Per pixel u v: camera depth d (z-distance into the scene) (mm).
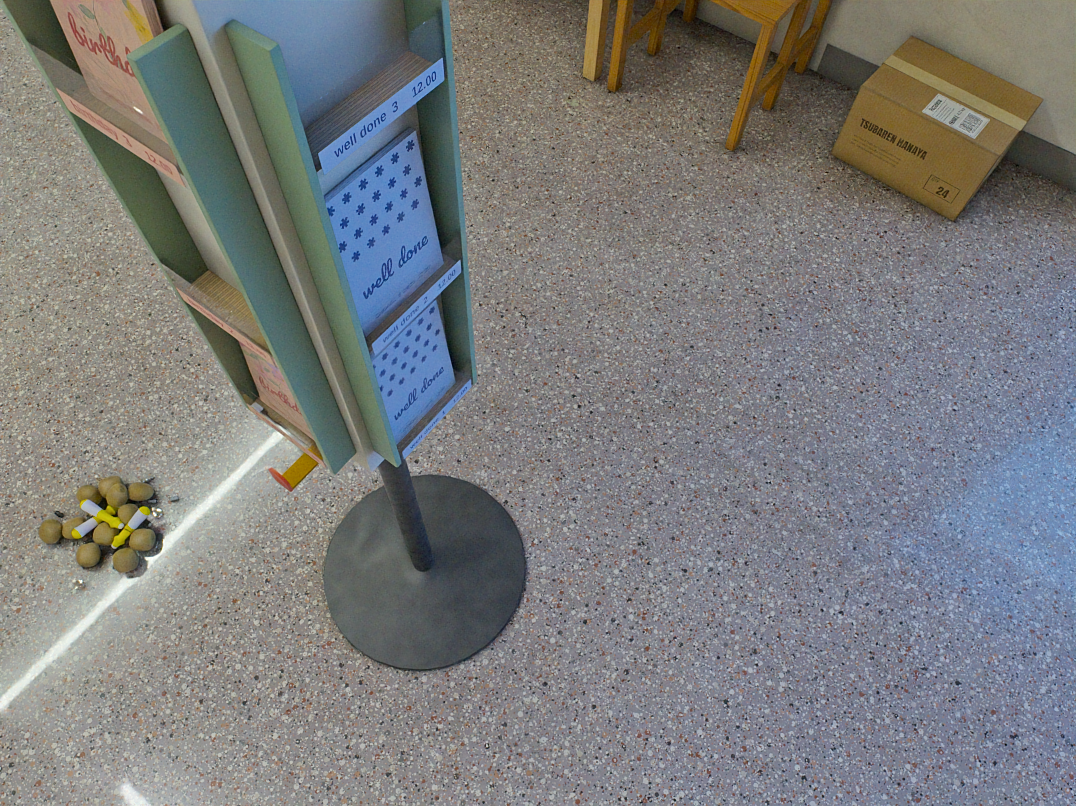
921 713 1465
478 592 1540
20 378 1781
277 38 441
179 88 421
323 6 456
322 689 1459
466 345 835
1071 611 1571
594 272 1983
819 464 1725
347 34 484
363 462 873
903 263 2028
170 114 425
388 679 1471
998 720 1461
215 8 397
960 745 1437
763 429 1766
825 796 1389
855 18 2224
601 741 1426
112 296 1905
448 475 1688
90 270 1944
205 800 1359
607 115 2284
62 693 1441
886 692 1483
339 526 1609
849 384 1833
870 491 1695
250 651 1490
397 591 1531
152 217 619
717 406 1793
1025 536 1651
